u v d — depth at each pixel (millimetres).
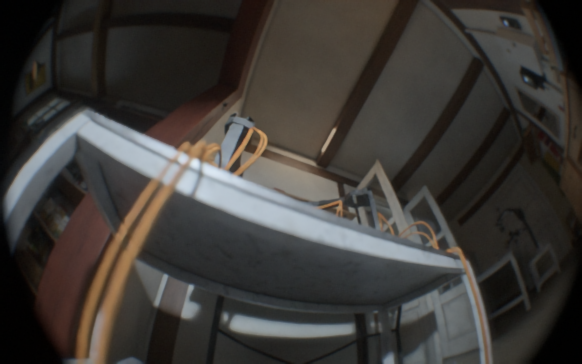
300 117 1969
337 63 1569
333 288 455
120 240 85
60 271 137
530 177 1341
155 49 1350
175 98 1785
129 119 1174
